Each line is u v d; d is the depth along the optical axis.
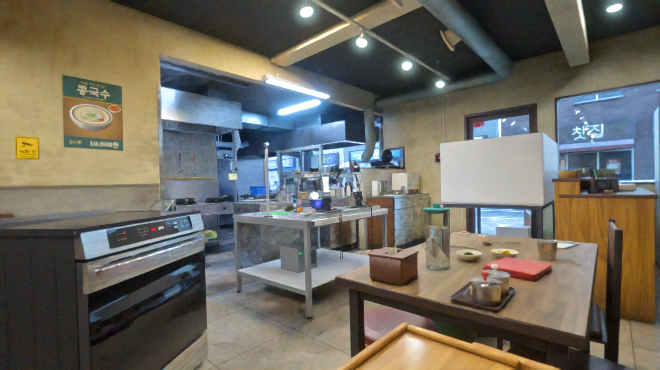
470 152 3.252
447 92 4.982
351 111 6.629
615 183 2.524
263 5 2.917
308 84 4.589
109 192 2.758
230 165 7.640
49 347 1.149
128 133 2.873
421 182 5.535
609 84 3.799
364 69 4.630
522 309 0.780
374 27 3.387
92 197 2.668
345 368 0.503
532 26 3.462
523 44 3.919
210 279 3.493
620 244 1.109
